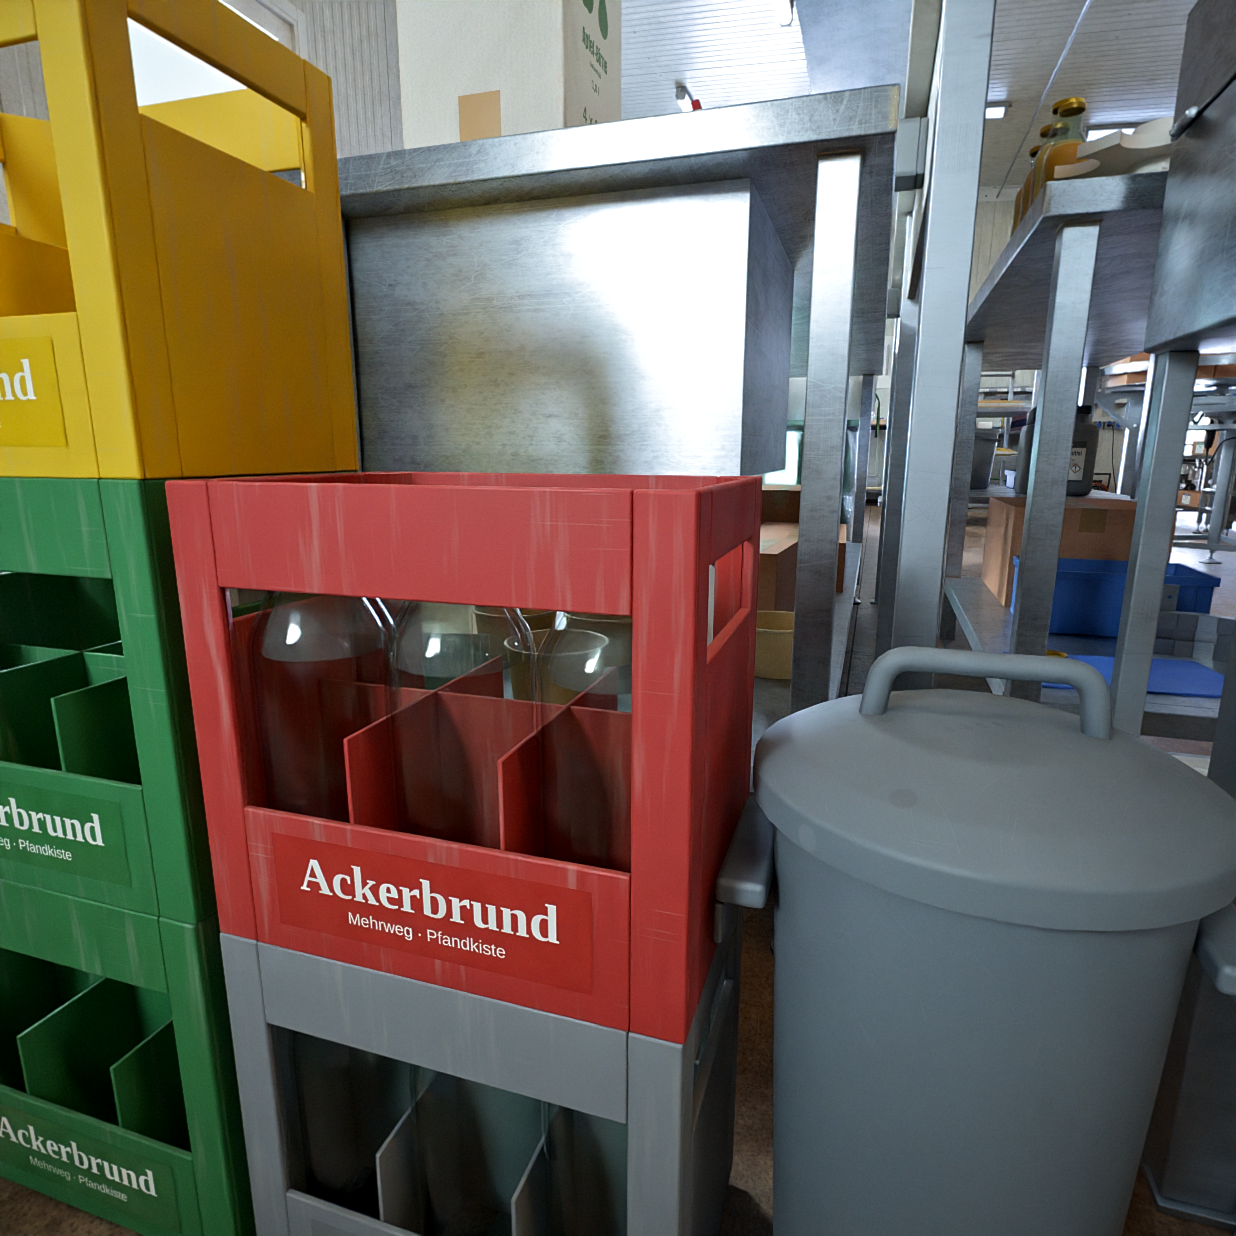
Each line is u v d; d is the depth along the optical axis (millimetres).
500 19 800
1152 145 941
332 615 552
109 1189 576
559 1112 521
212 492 412
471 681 556
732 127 714
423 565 381
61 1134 581
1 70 2350
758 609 1454
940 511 716
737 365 827
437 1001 437
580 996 405
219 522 415
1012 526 1655
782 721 471
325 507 392
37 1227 592
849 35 1671
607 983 398
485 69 815
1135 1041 340
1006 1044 336
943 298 680
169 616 454
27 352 434
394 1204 507
